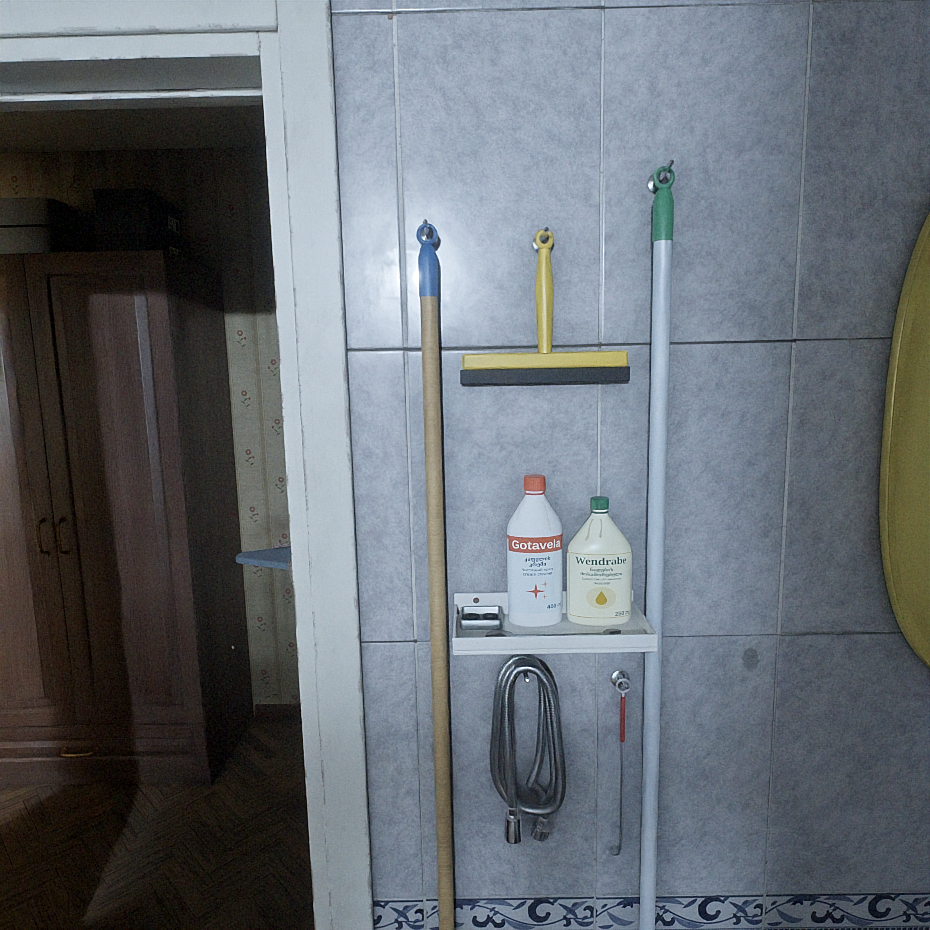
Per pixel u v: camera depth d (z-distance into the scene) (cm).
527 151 80.6
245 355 286.7
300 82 78.4
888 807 93.5
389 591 89.1
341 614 88.3
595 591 83.1
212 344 270.3
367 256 82.6
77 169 275.6
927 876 95.2
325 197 80.4
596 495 87.0
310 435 84.7
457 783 93.3
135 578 245.9
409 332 84.0
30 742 256.5
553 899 96.0
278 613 304.2
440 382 84.9
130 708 253.5
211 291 270.4
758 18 78.3
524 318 83.6
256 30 78.4
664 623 89.6
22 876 214.9
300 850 224.0
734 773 92.9
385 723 92.0
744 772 92.8
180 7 77.3
